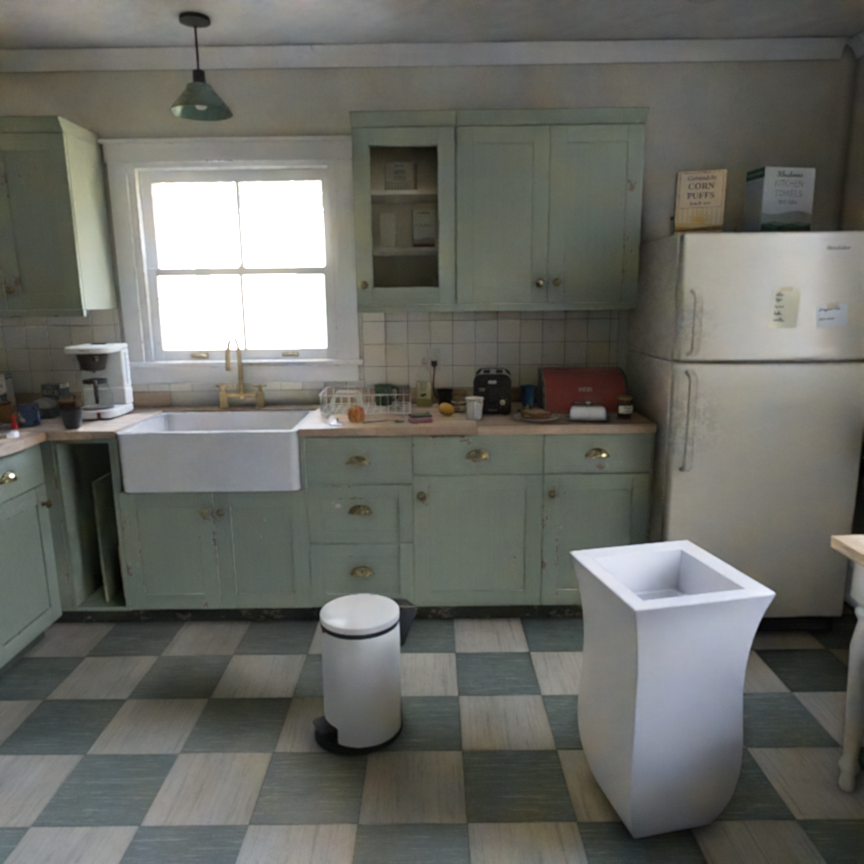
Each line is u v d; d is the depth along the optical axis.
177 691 2.527
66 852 1.797
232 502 2.868
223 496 2.863
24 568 2.675
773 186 2.787
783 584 2.798
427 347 3.347
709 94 3.119
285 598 2.955
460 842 1.812
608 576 1.782
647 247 2.954
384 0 2.584
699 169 3.184
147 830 1.867
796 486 2.714
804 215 2.841
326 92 3.121
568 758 2.135
